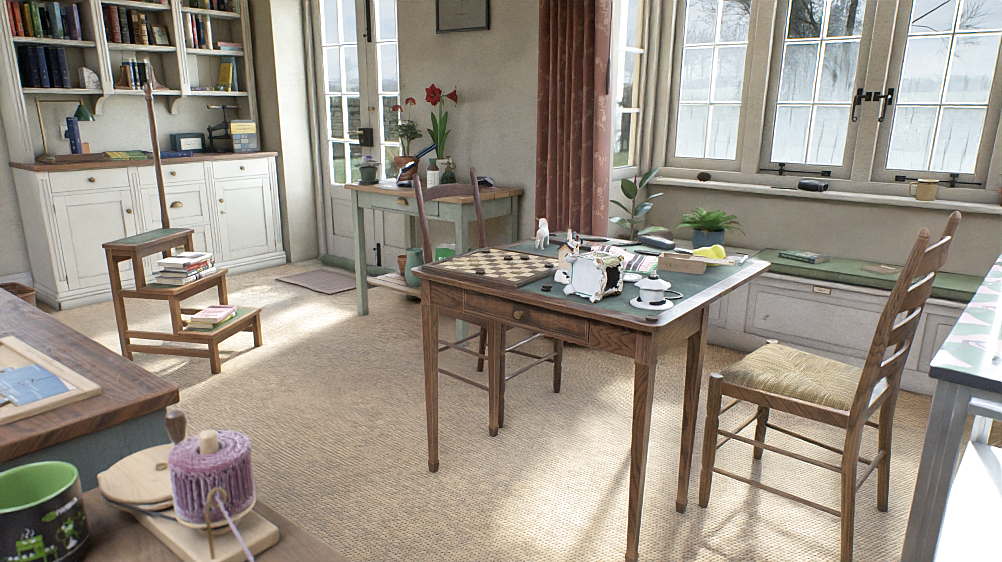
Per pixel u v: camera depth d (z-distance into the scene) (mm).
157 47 4295
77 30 3911
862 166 3277
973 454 1938
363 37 4521
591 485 2180
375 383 2954
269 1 4614
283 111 4838
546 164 3310
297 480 2195
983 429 1992
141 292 2980
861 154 3268
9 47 3678
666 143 3945
